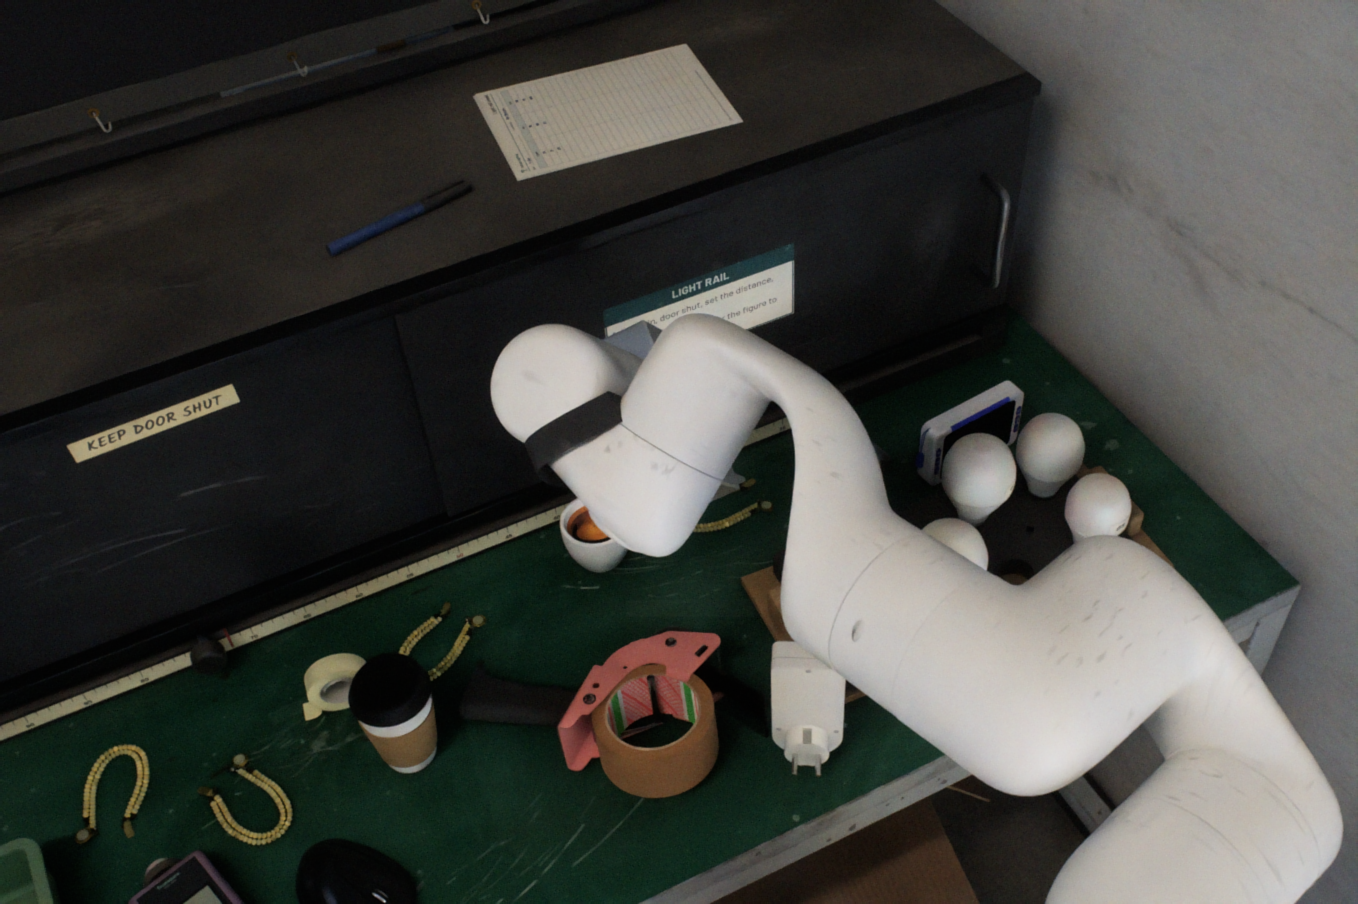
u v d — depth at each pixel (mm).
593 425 790
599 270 1184
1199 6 1168
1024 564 1268
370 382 1163
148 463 1115
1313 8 1060
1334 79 1066
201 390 1092
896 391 1469
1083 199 1413
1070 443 1253
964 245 1375
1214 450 1366
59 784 1192
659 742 1189
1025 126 1304
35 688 1198
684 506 785
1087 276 1455
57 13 1151
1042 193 1475
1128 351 1437
